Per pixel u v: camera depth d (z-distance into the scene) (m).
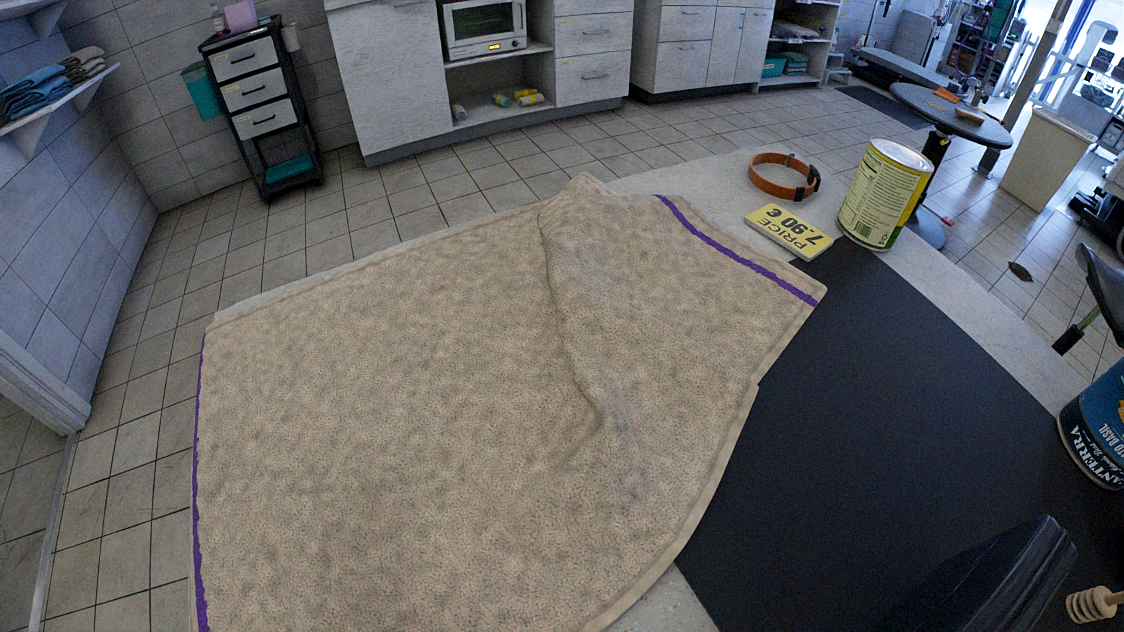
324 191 2.004
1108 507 0.193
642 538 0.224
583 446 0.250
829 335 0.330
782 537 0.222
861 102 3.110
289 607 0.187
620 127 2.434
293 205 1.927
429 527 0.229
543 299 0.358
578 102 2.426
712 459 0.257
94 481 0.894
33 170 0.991
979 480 0.229
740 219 0.446
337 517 0.228
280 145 2.155
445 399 0.292
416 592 0.202
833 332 0.332
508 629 0.191
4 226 0.834
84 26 1.206
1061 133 1.737
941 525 0.212
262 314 0.345
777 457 0.259
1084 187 2.455
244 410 0.276
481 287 0.368
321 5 1.795
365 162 2.126
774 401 0.289
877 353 0.315
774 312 0.343
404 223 1.786
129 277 1.548
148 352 1.267
